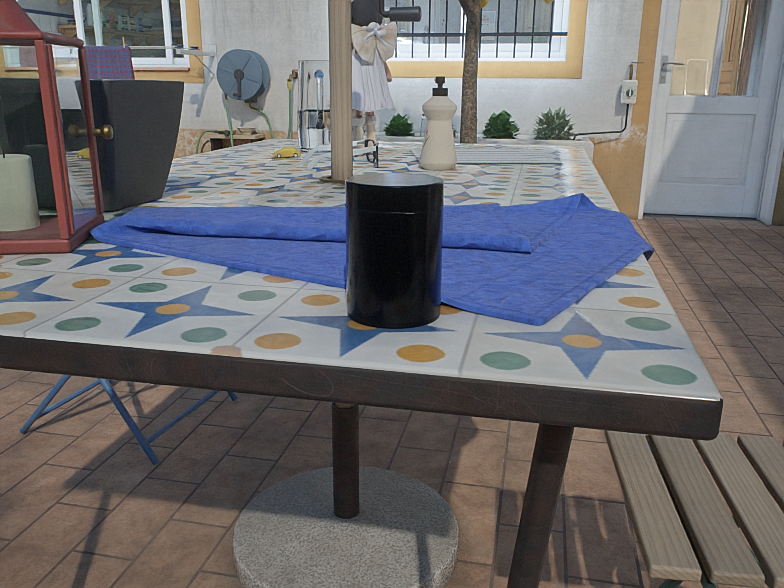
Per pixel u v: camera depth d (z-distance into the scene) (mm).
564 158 1584
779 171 4613
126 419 1708
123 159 889
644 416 400
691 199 4978
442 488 1644
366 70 1525
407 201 464
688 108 4816
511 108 4858
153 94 919
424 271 484
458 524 1511
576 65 4689
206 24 5144
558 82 4746
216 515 1537
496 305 529
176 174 1276
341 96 1168
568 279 600
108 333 478
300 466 1734
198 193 1065
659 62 4581
